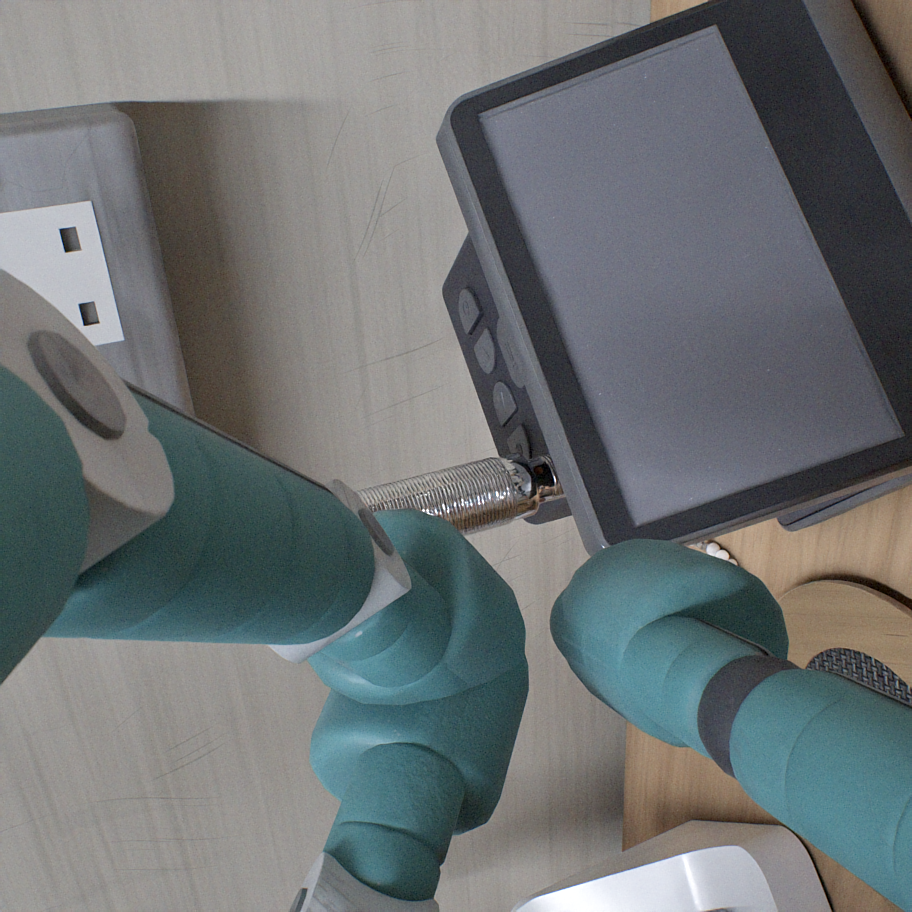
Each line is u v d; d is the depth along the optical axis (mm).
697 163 235
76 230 277
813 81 233
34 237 271
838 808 76
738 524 215
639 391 227
